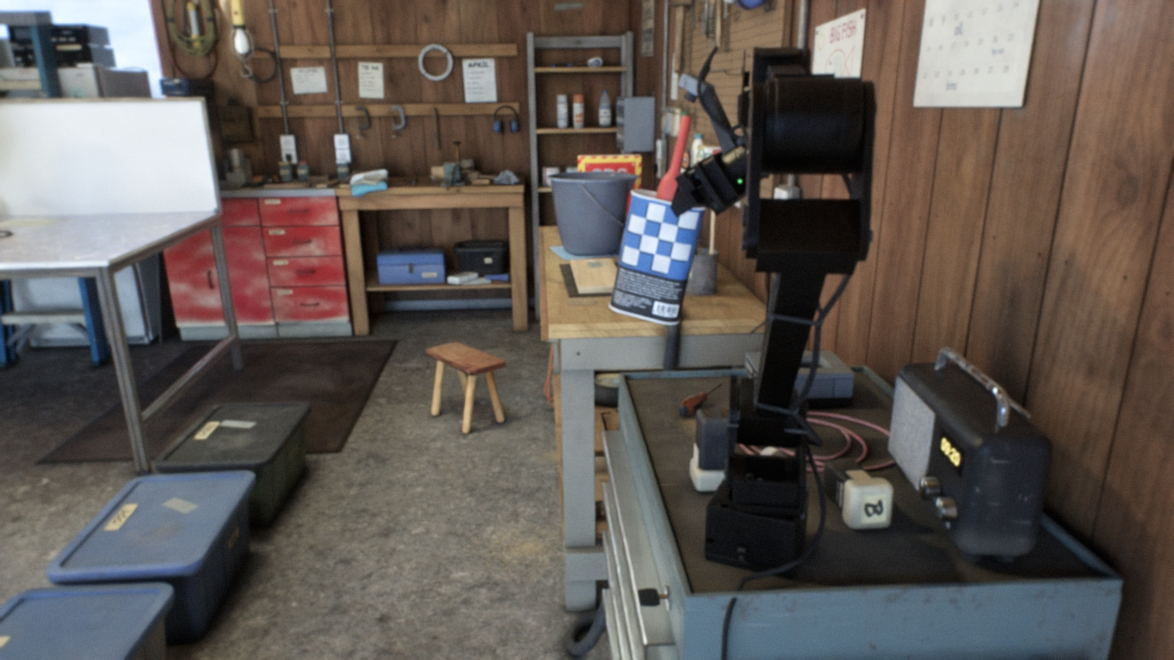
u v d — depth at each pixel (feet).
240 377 14.239
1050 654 2.799
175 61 16.629
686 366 6.890
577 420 7.128
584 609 7.755
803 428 2.805
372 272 17.909
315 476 10.561
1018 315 3.407
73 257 9.952
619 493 3.971
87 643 6.037
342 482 10.387
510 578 8.293
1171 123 2.566
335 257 16.000
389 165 17.495
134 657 6.012
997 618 2.740
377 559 8.664
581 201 9.062
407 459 11.011
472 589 8.119
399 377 14.183
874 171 4.818
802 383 4.211
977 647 2.774
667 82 12.255
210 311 16.214
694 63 9.707
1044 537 3.037
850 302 5.246
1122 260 2.795
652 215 3.467
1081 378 3.023
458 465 10.813
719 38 7.963
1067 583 2.709
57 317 14.733
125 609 6.427
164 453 9.147
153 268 16.397
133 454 11.246
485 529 9.225
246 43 11.641
